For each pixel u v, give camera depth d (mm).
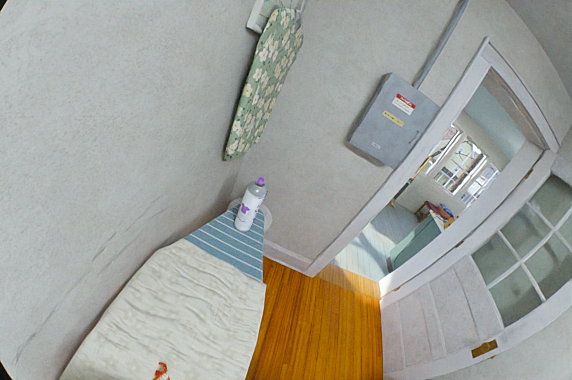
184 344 334
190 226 839
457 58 676
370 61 798
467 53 647
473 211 1251
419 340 1071
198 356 328
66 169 179
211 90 480
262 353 1022
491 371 524
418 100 763
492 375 499
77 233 230
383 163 1048
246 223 653
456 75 719
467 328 801
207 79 433
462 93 740
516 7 382
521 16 402
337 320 1428
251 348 393
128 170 322
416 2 596
